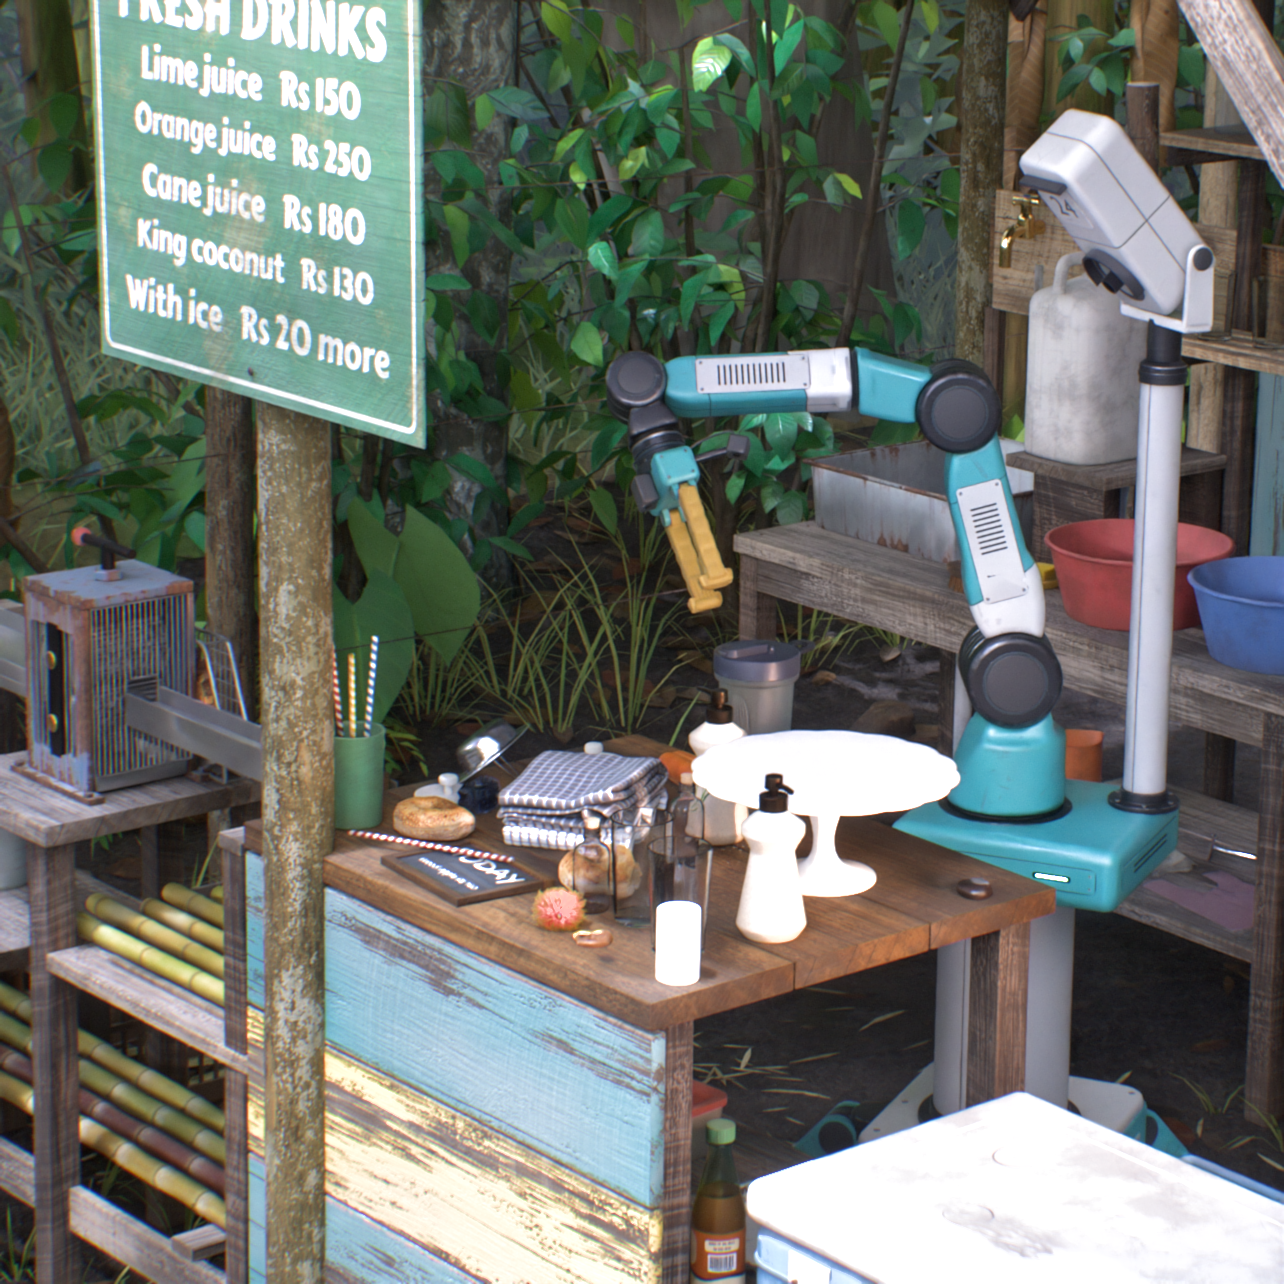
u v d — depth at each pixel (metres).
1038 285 6.595
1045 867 4.337
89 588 4.758
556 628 7.504
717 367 4.297
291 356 3.837
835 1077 5.808
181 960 4.699
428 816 4.083
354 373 3.754
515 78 7.856
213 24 3.853
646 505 4.255
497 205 7.798
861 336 8.076
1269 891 5.576
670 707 7.628
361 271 3.717
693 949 3.668
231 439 6.373
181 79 3.916
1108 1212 3.654
